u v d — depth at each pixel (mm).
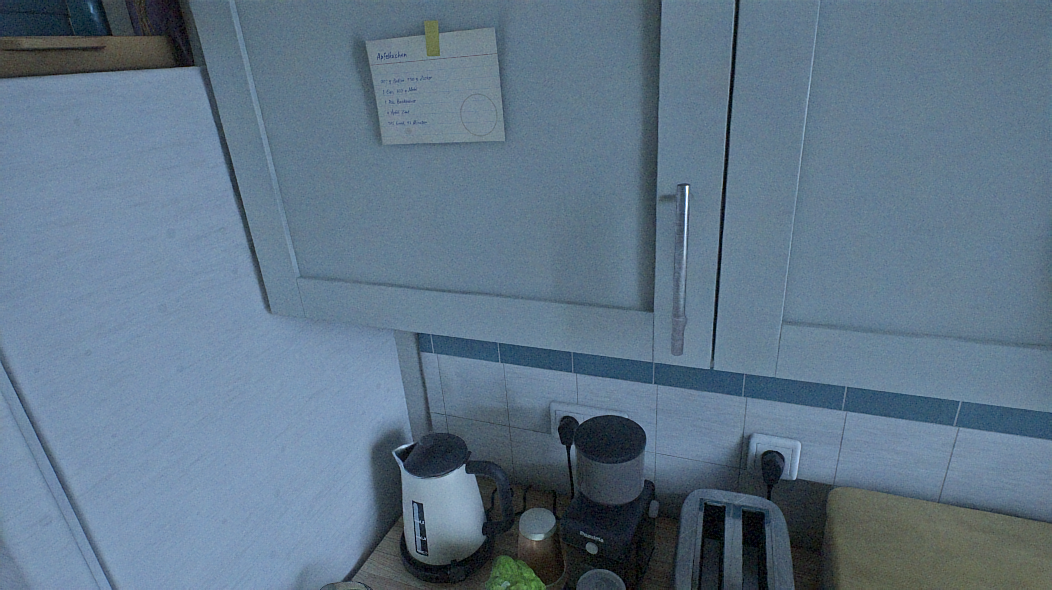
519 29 552
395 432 1186
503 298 671
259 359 838
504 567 882
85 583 638
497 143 606
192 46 1124
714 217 547
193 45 1123
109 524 657
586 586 886
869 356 545
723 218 565
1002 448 863
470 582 1034
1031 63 428
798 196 521
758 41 478
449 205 657
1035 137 444
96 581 655
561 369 1096
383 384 1131
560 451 1178
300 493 942
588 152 574
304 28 635
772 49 477
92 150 605
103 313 630
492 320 688
